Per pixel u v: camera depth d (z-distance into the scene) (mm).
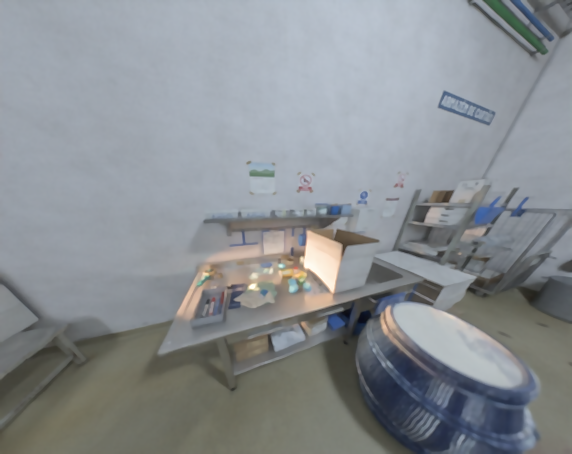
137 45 652
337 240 1163
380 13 893
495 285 1737
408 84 1127
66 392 847
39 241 803
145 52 667
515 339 1178
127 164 795
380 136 1227
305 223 1331
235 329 638
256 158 988
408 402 532
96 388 865
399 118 1218
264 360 873
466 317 1398
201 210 1006
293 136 1009
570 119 1440
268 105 894
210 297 849
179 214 972
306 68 882
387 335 651
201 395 835
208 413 765
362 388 845
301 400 816
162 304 1190
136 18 624
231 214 868
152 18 637
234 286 950
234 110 851
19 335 830
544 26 1324
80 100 661
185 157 864
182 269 1128
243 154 954
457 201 1366
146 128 764
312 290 919
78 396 830
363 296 864
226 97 817
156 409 779
